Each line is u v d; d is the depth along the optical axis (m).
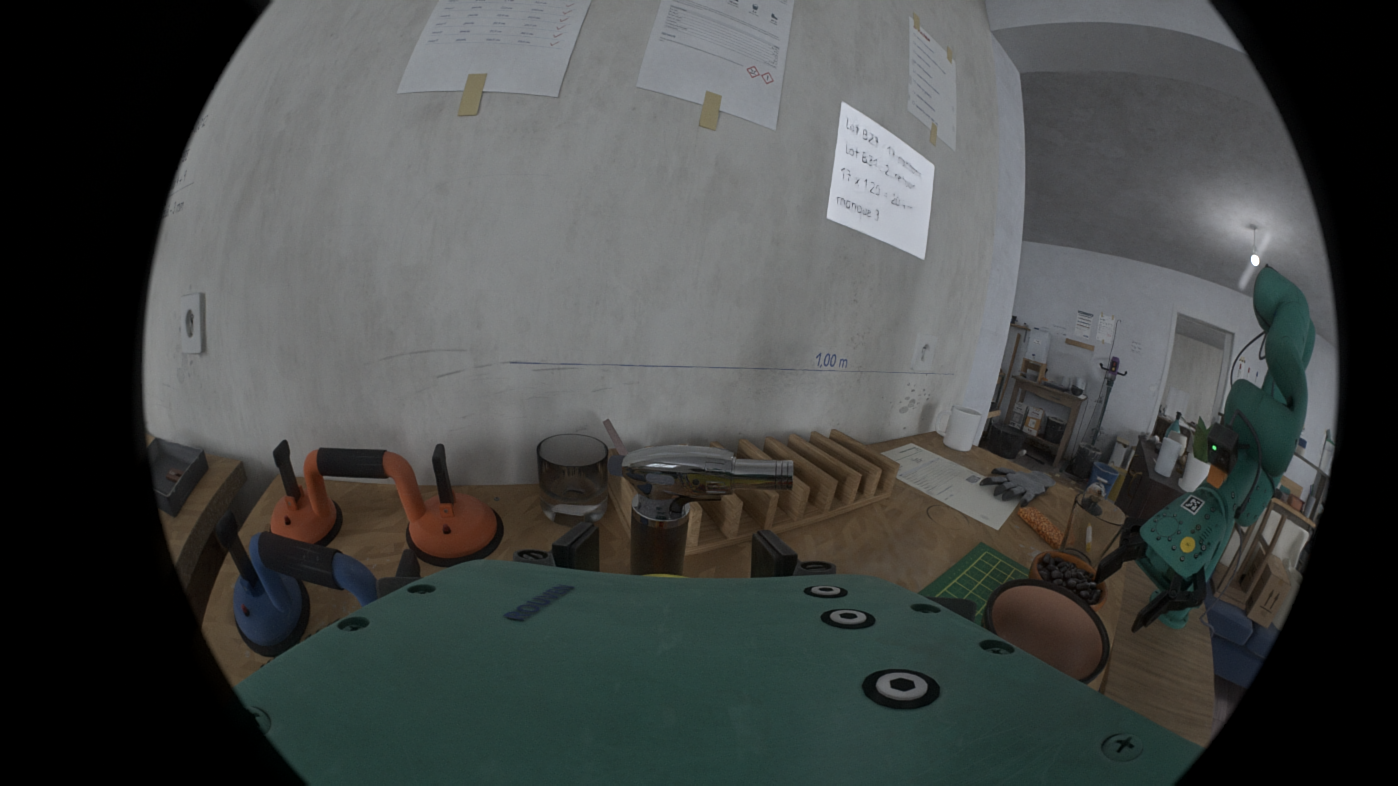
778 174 0.493
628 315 0.444
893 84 0.556
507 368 0.382
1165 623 0.214
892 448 0.765
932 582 0.346
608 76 0.337
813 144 0.508
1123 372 2.659
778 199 0.505
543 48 0.282
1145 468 0.933
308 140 0.148
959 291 0.833
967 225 0.792
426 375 0.328
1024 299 3.782
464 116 0.269
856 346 0.670
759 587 0.065
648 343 0.467
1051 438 3.159
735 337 0.532
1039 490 0.560
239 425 0.148
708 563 0.358
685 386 0.512
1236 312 1.207
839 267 0.599
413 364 0.316
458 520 0.281
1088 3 0.335
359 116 0.187
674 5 0.332
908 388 0.804
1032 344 3.484
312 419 0.240
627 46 0.332
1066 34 0.507
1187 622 0.179
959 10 0.610
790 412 0.627
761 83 0.434
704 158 0.433
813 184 0.528
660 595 0.056
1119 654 0.216
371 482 0.302
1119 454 2.443
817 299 0.592
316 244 0.205
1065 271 3.260
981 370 1.026
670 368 0.493
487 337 0.360
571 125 0.339
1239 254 0.785
